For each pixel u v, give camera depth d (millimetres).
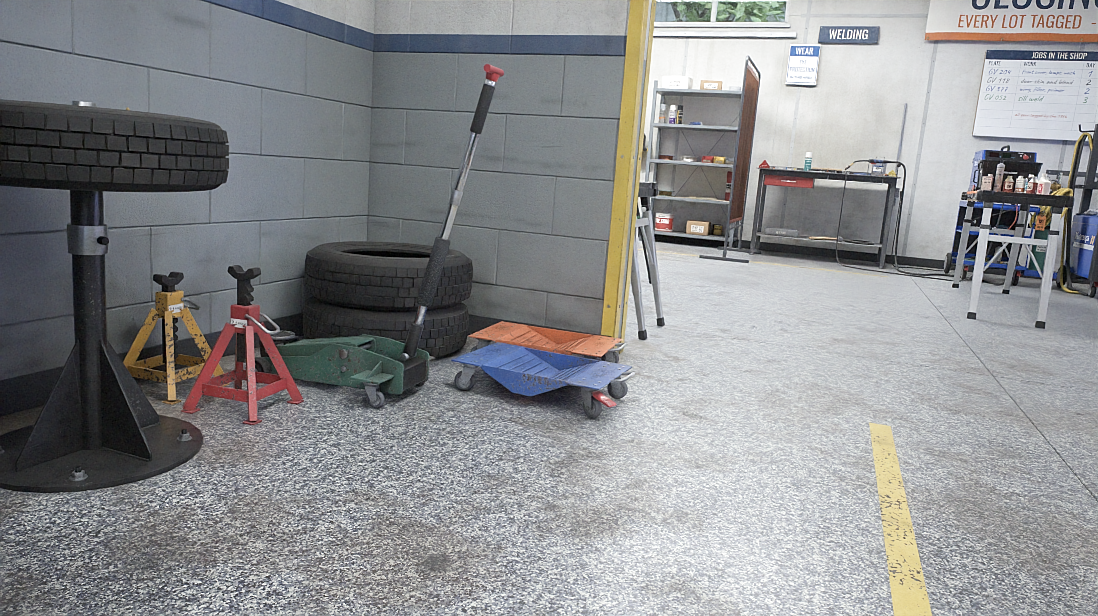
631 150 2671
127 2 1970
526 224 2861
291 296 2732
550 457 1802
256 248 2533
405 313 2505
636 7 2597
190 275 2284
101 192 1550
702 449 1932
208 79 2254
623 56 2644
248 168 2451
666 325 3536
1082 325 4495
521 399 2238
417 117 2971
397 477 1624
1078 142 6397
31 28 1749
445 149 2945
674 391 2443
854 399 2507
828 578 1334
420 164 2994
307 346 2201
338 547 1315
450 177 2954
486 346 2438
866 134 7576
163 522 1355
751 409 2309
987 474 1903
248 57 2389
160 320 2202
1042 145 7037
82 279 1550
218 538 1315
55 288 1888
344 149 2910
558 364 2417
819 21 7597
